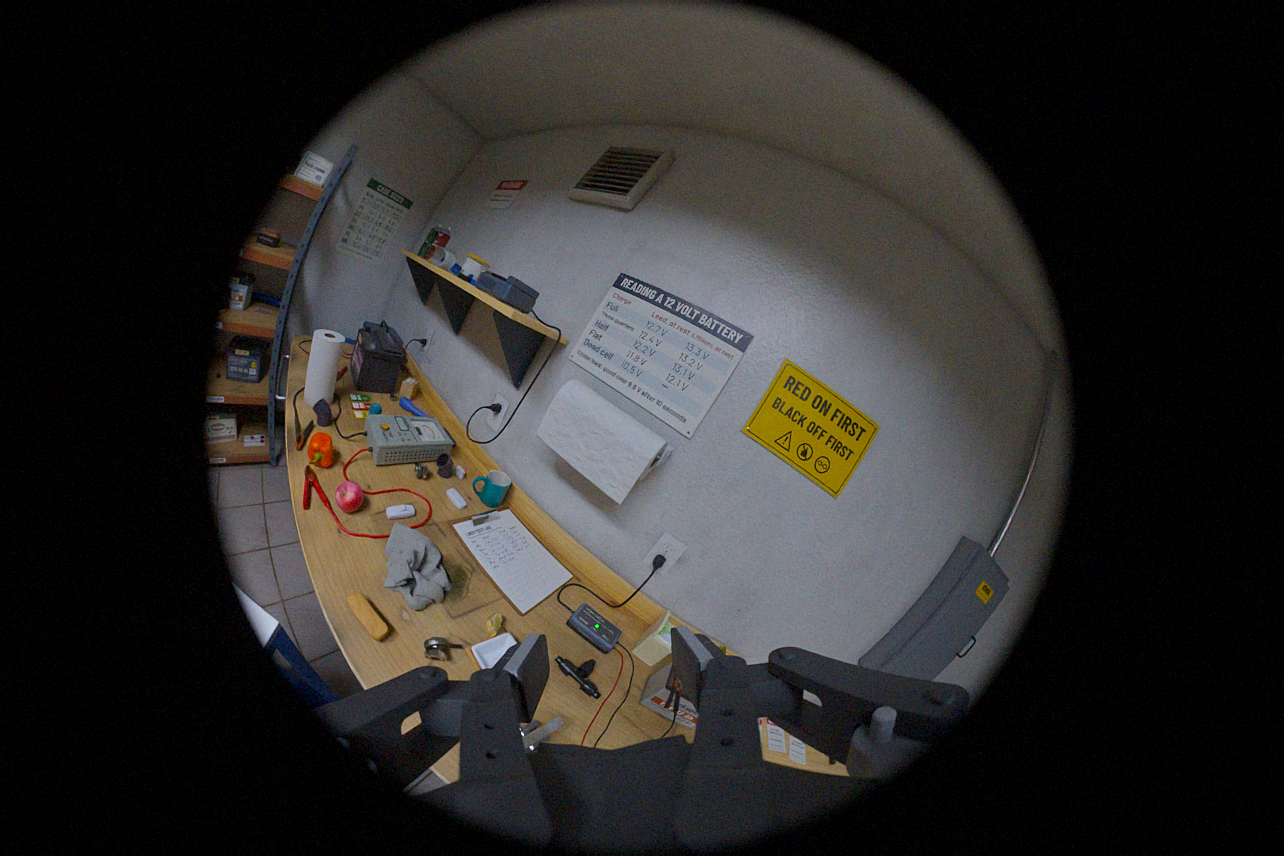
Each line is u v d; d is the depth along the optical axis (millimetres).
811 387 534
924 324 424
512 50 305
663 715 370
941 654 274
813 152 457
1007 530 265
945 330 398
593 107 629
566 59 373
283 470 670
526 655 67
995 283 289
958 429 392
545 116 733
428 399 948
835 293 509
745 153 556
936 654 282
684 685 71
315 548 238
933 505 417
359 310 1087
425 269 918
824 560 517
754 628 564
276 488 575
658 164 603
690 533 626
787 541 550
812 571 525
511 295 583
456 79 422
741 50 224
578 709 322
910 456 449
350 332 1100
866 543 482
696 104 486
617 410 583
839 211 482
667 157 599
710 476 612
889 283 453
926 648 302
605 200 674
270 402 533
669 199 639
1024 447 274
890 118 189
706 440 616
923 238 392
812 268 524
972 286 339
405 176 801
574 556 706
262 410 625
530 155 850
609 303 691
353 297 1001
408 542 417
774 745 324
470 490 719
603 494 699
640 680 446
